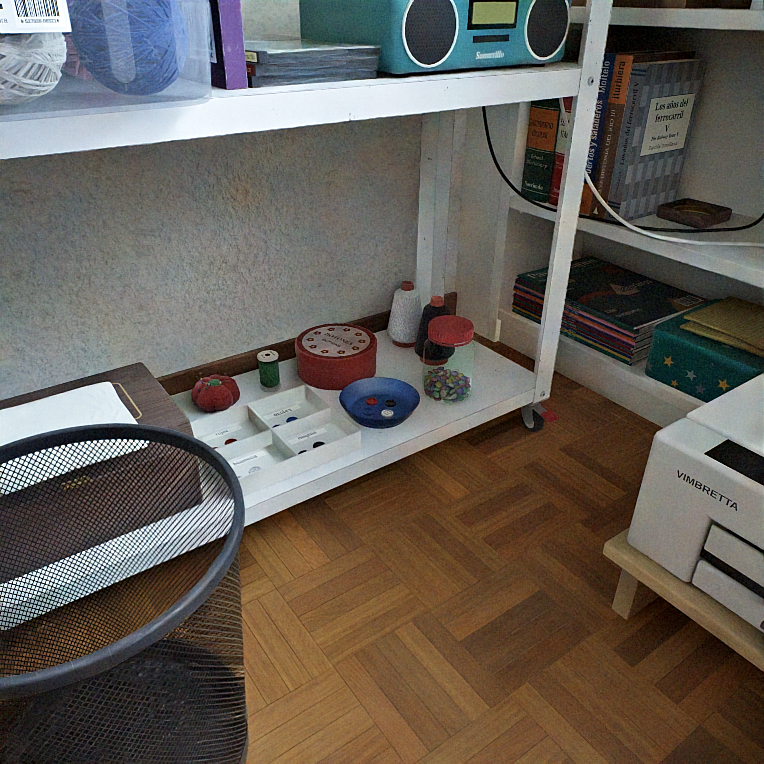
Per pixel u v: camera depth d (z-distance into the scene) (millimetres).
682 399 1028
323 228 1155
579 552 844
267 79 644
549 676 691
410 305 1099
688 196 1167
